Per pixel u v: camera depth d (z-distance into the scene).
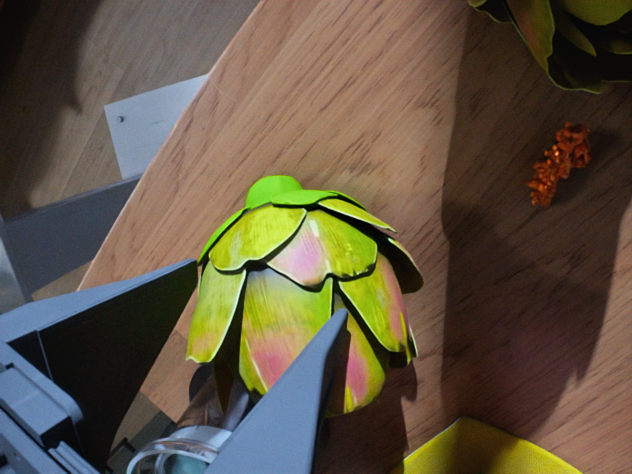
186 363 0.279
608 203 0.181
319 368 0.108
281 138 0.210
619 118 0.168
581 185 0.182
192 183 0.231
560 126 0.176
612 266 0.190
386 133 0.197
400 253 0.188
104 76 1.029
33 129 1.144
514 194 0.191
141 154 1.064
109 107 1.042
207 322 0.142
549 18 0.101
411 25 0.178
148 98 1.006
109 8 0.962
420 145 0.195
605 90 0.166
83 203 0.605
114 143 1.074
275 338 0.138
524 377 0.221
